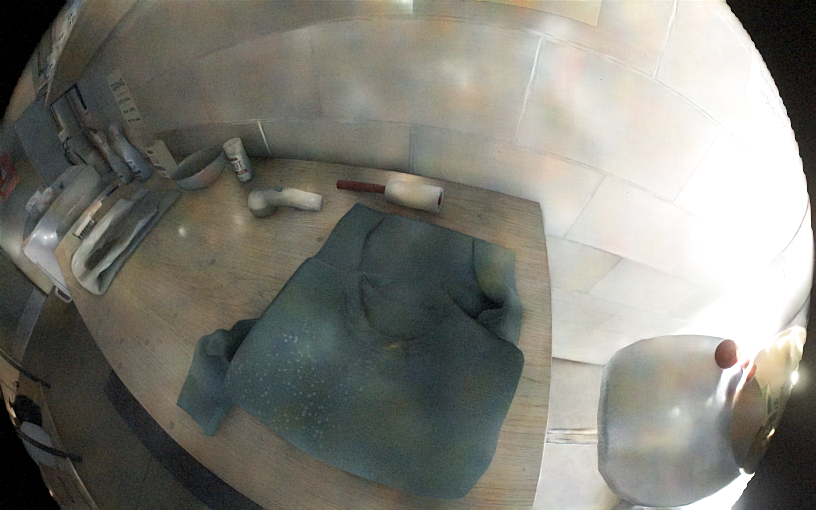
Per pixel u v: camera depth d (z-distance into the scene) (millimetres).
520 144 399
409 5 264
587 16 188
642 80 215
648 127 263
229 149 458
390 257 378
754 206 187
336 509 185
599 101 279
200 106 506
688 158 251
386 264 366
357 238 378
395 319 302
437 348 248
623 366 264
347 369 231
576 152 365
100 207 565
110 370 942
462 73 334
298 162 581
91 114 598
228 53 372
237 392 209
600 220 449
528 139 386
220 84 442
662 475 147
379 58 349
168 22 291
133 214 493
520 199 483
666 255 425
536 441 223
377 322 297
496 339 243
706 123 186
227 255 400
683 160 261
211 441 217
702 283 416
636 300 588
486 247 380
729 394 169
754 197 178
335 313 285
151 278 367
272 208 446
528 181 453
